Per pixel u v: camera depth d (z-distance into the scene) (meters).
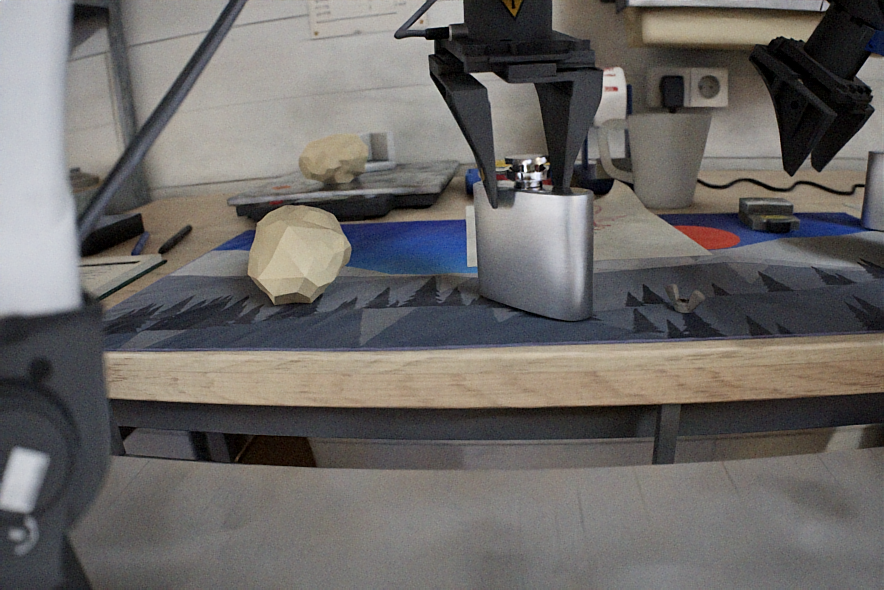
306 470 0.314
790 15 0.736
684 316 0.366
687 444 1.173
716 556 0.228
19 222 0.131
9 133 0.128
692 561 0.227
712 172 0.956
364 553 0.251
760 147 0.965
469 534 0.259
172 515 0.278
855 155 0.943
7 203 0.129
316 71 1.016
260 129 1.062
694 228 0.585
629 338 0.342
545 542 0.250
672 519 0.254
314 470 0.314
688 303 0.369
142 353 0.370
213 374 0.364
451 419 0.403
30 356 0.134
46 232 0.137
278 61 1.017
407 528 0.265
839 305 0.361
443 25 0.966
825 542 0.224
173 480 0.307
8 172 0.129
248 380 0.362
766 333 0.331
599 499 0.274
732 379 0.324
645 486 0.280
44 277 0.135
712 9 0.750
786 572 0.212
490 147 0.353
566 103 0.353
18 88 0.129
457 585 0.229
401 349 0.351
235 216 0.840
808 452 1.148
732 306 0.376
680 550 0.235
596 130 0.995
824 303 0.367
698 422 0.382
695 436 1.165
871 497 0.244
